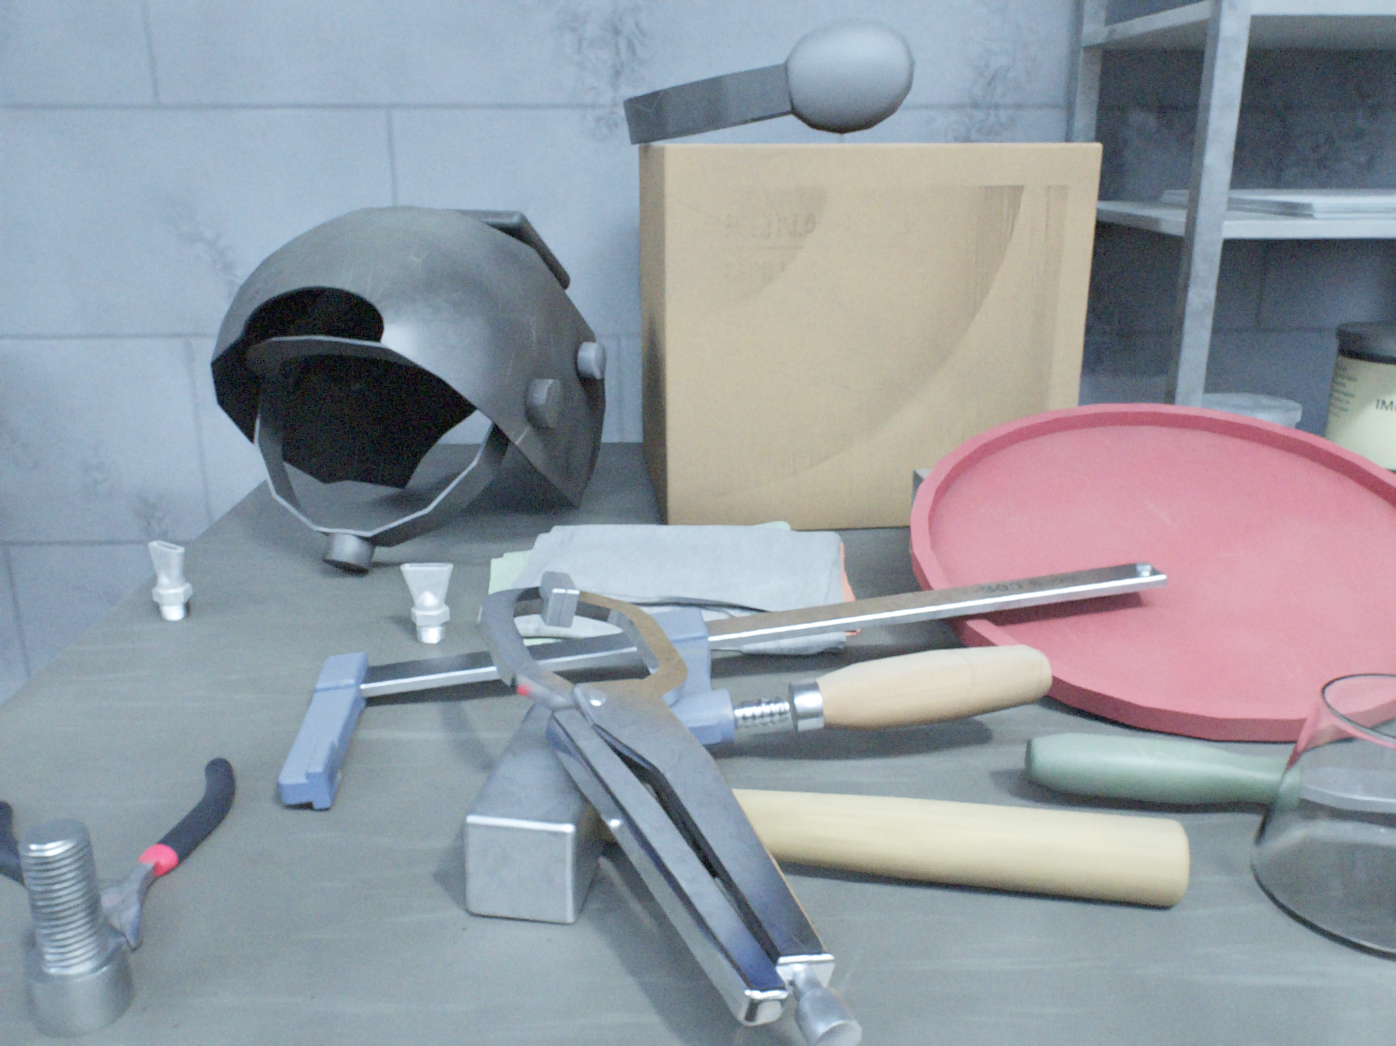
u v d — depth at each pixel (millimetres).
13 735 576
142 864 458
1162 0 1049
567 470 838
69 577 1176
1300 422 1168
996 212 822
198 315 1104
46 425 1130
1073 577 634
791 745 566
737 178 795
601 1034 382
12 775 540
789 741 569
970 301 839
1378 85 1076
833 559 717
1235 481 734
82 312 1100
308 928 434
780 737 573
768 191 800
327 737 537
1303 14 774
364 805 515
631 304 1113
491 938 428
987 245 828
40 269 1087
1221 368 1149
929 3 1043
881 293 830
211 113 1052
